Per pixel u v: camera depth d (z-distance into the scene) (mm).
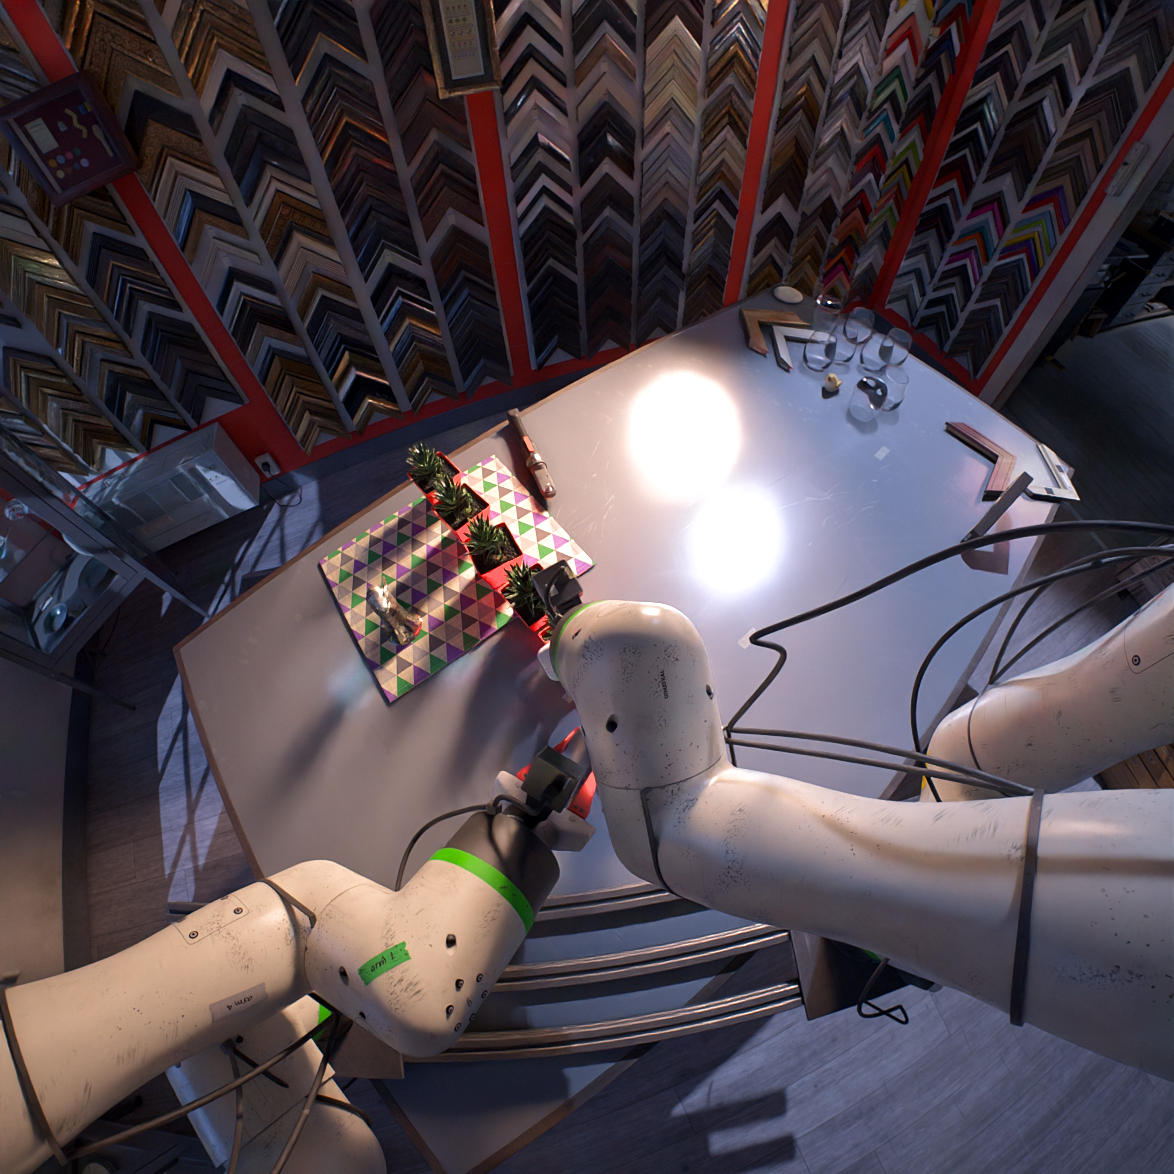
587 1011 520
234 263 1270
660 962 529
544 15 1012
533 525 907
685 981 534
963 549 209
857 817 235
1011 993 133
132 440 1551
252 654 800
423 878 331
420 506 945
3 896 942
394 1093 460
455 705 747
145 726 1577
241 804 664
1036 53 1127
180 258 1176
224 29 757
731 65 1258
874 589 254
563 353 2170
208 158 979
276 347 1567
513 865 353
